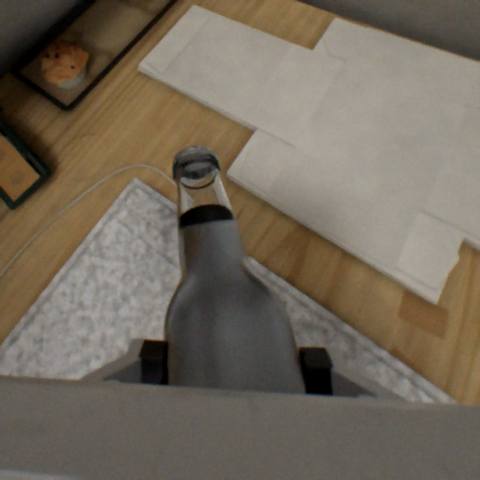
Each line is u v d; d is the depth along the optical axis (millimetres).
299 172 525
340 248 478
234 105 602
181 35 704
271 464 97
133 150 609
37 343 479
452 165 493
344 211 487
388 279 451
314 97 584
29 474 97
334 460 98
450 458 98
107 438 107
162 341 172
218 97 616
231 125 601
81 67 664
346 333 427
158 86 670
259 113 586
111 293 495
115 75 702
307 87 596
